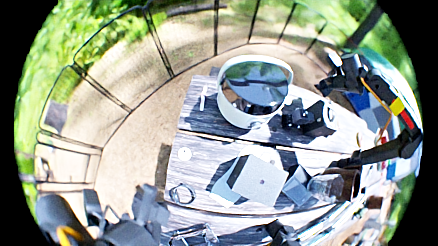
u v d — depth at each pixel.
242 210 0.298
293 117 0.319
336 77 0.217
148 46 1.540
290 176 0.288
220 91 0.261
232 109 0.255
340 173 0.220
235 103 0.234
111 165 0.990
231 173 0.317
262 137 0.364
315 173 0.329
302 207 0.293
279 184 0.229
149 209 0.108
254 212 0.296
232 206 0.302
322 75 1.524
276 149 0.354
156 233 0.130
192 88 0.408
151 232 0.097
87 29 0.771
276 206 0.300
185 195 0.308
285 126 0.350
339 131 0.383
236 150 0.351
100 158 0.979
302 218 0.279
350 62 0.127
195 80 0.418
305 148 0.362
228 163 0.339
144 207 0.100
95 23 0.816
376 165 0.315
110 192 0.890
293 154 0.350
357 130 0.393
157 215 0.116
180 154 0.333
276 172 0.236
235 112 0.257
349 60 0.127
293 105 0.404
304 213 0.286
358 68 0.116
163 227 0.268
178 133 0.361
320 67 1.562
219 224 0.283
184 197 0.306
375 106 0.816
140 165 1.022
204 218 0.288
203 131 0.366
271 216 0.297
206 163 0.338
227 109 0.275
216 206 0.301
